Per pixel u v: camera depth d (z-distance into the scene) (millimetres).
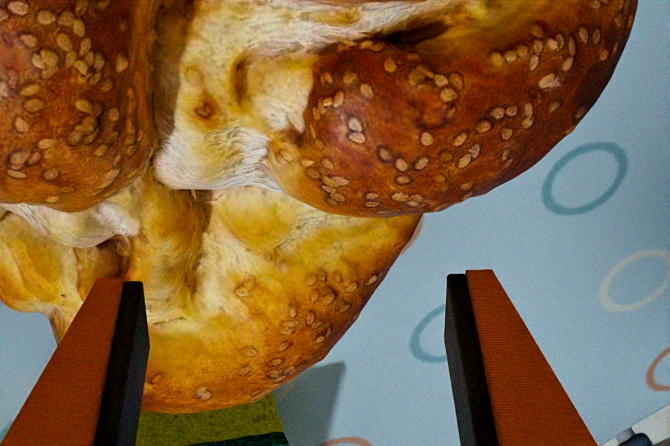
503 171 220
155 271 237
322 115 209
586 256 355
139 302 130
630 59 312
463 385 121
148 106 209
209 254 253
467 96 207
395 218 261
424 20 212
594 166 333
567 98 217
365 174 212
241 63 212
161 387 258
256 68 214
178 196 237
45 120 188
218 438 328
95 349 122
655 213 352
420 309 348
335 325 265
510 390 116
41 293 246
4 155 191
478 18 212
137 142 203
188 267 253
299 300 256
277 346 260
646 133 331
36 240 243
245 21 207
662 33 310
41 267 243
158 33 209
